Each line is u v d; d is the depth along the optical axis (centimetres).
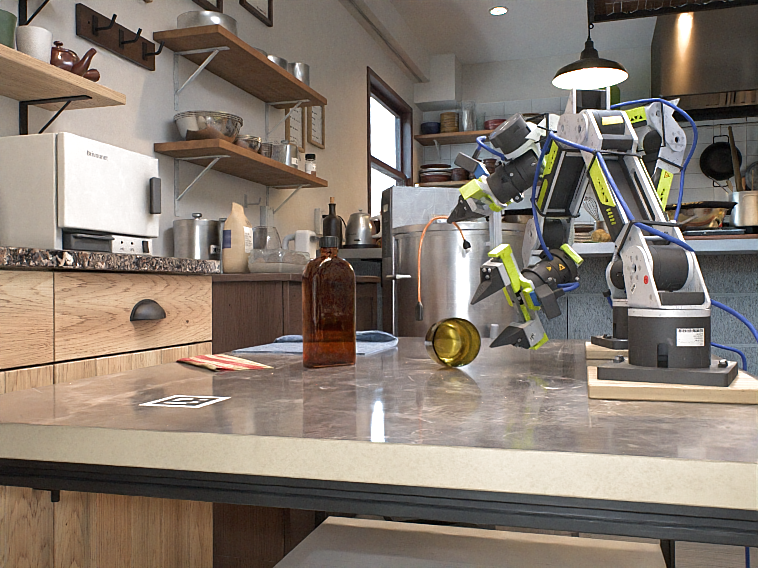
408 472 58.7
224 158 223.5
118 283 129.0
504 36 474.3
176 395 86.3
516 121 118.5
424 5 421.3
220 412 74.3
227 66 237.2
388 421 68.5
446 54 508.3
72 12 180.0
